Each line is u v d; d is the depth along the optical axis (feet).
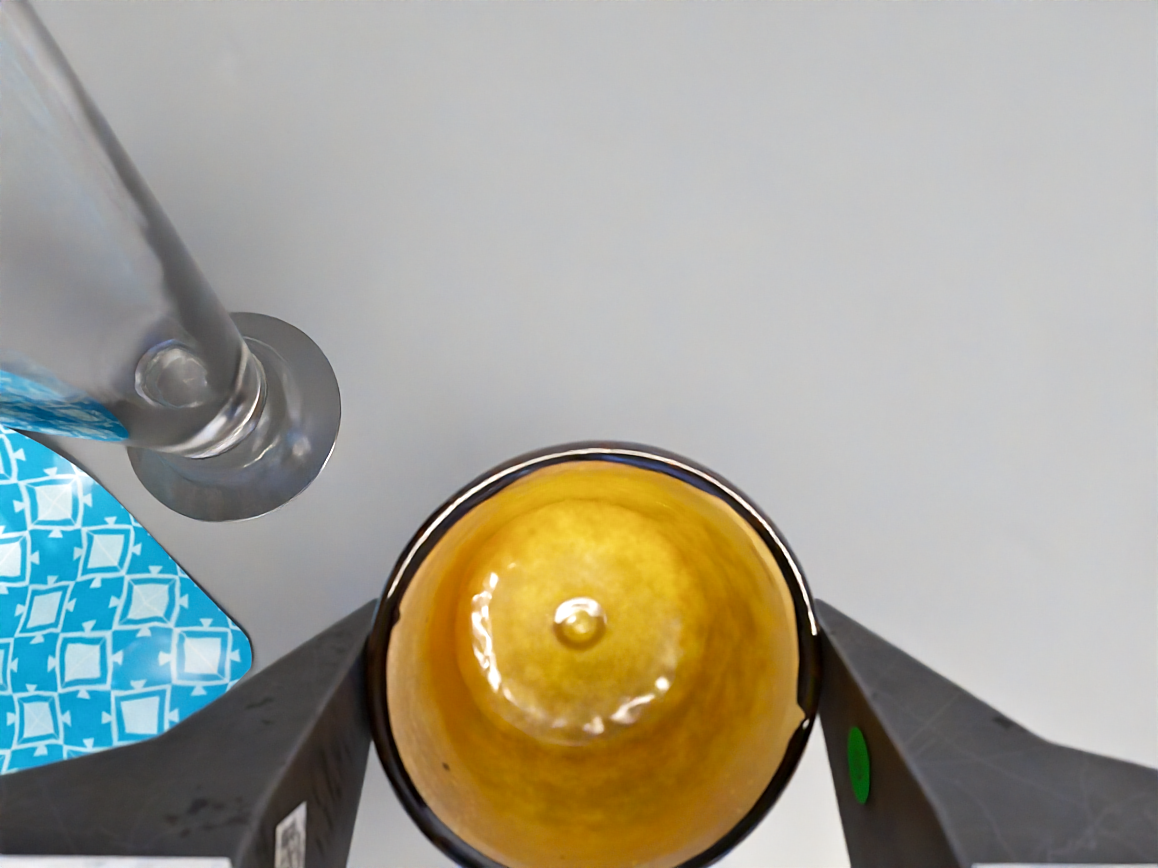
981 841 0.267
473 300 0.892
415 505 0.847
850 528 0.839
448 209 0.915
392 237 0.908
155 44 0.961
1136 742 0.794
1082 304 0.886
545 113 0.938
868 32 0.957
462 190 0.919
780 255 0.901
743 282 0.894
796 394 0.868
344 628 0.419
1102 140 0.927
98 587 0.809
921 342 0.879
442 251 0.904
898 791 0.312
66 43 0.962
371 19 0.965
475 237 0.907
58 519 0.837
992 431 0.858
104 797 0.288
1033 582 0.826
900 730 0.324
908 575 0.828
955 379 0.870
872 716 0.341
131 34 0.964
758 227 0.908
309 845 0.327
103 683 0.780
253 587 0.831
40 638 0.797
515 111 0.939
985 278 0.893
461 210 0.914
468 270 0.900
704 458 0.855
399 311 0.890
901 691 0.353
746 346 0.879
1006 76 0.944
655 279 0.896
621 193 0.917
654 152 0.927
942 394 0.867
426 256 0.903
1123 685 0.805
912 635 0.816
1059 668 0.809
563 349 0.880
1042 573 0.828
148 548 0.831
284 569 0.834
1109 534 0.835
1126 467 0.849
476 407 0.868
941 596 0.824
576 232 0.908
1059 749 0.311
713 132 0.932
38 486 0.829
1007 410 0.863
